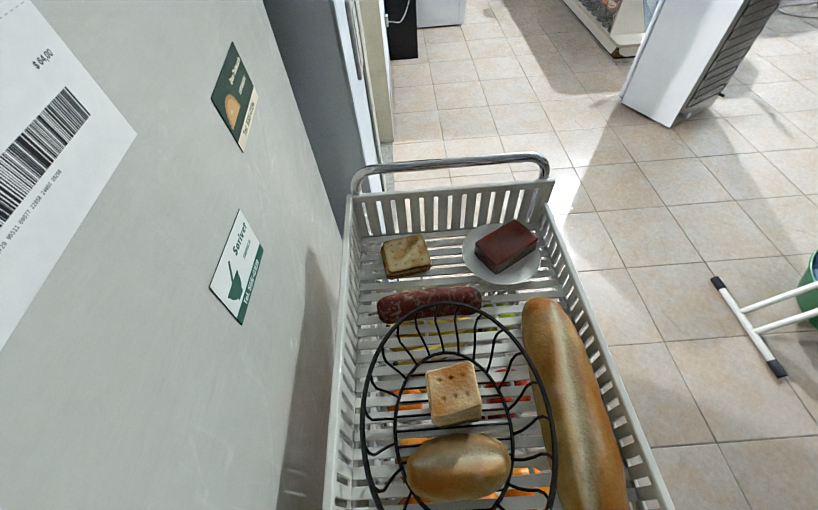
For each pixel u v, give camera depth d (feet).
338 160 2.044
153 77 0.637
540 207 1.699
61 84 0.461
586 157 5.979
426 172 5.969
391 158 6.249
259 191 1.047
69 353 0.446
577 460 1.037
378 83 5.664
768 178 5.451
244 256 0.917
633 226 5.022
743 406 3.549
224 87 0.883
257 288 0.984
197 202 0.739
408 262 1.610
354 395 1.322
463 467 1.035
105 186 0.518
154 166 0.622
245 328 0.899
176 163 0.682
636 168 5.748
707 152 5.890
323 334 1.610
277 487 1.010
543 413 1.168
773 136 6.047
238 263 0.883
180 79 0.715
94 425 0.472
